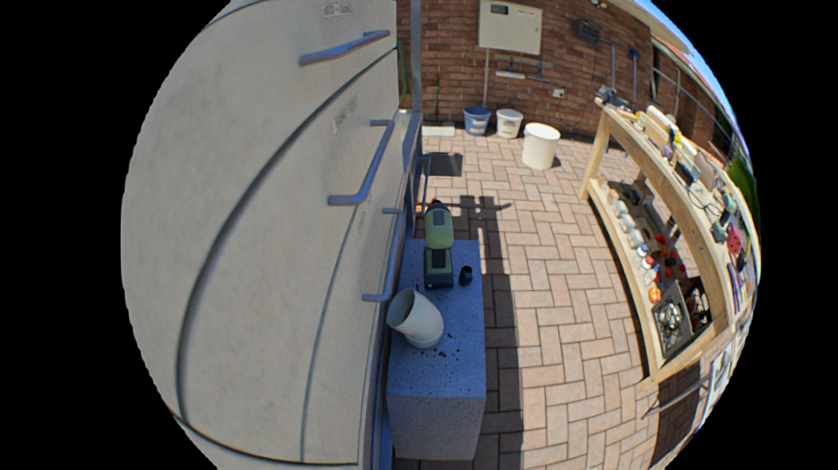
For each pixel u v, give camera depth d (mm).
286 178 196
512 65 2446
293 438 163
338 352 312
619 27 1696
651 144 1129
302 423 195
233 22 60
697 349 642
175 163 71
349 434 305
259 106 139
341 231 334
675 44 1171
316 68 206
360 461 323
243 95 116
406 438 608
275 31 117
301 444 178
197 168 92
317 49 195
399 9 1977
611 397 1074
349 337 359
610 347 1285
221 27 50
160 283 63
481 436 1022
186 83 53
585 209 2069
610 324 1386
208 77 73
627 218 1555
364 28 303
